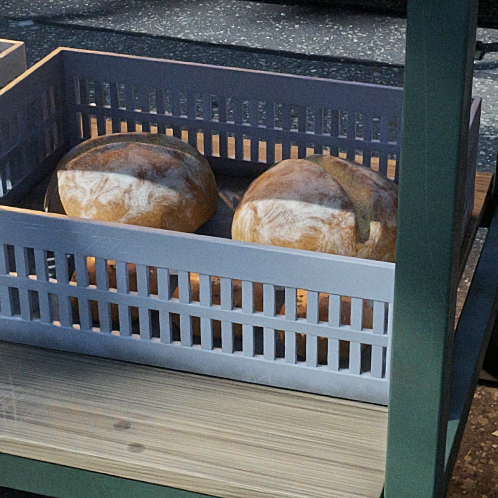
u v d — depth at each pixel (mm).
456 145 775
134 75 1380
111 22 2663
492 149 2130
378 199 1205
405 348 849
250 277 1005
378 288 981
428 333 839
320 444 985
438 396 858
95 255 1032
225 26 2665
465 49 748
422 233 807
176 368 1063
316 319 1010
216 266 1009
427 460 884
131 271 1119
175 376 1062
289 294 1005
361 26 2697
